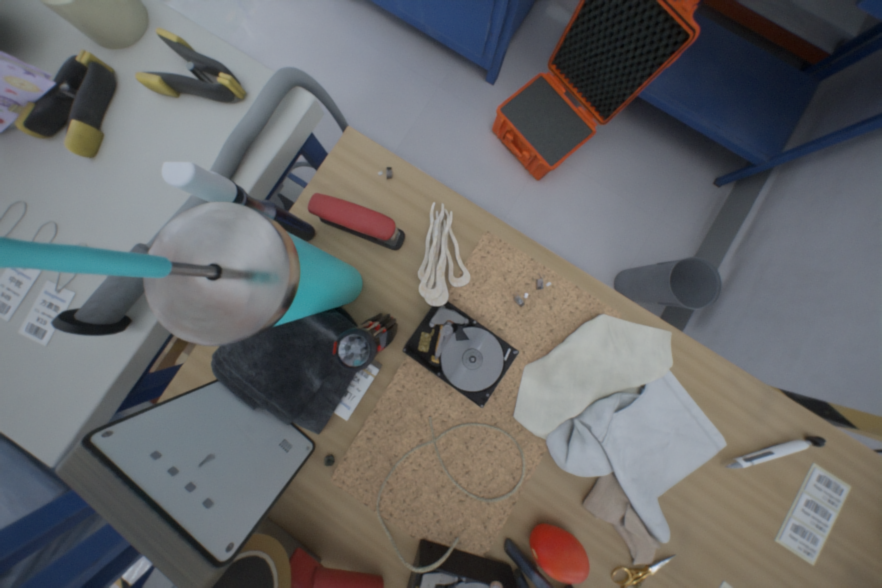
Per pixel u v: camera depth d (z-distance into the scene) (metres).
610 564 0.283
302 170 1.121
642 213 1.112
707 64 0.970
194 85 0.278
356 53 1.163
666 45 0.713
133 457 0.174
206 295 0.122
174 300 0.123
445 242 0.297
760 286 0.814
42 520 0.252
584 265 1.094
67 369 0.278
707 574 0.283
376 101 1.146
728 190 1.120
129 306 0.266
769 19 1.019
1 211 0.290
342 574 0.251
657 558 0.284
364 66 1.158
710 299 0.829
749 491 0.289
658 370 0.285
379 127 1.137
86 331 0.239
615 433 0.267
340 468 0.287
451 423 0.291
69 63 0.279
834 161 0.827
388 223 0.252
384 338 0.221
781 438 0.294
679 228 1.107
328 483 0.289
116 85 0.302
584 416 0.269
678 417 0.292
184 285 0.123
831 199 0.776
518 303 0.295
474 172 1.123
